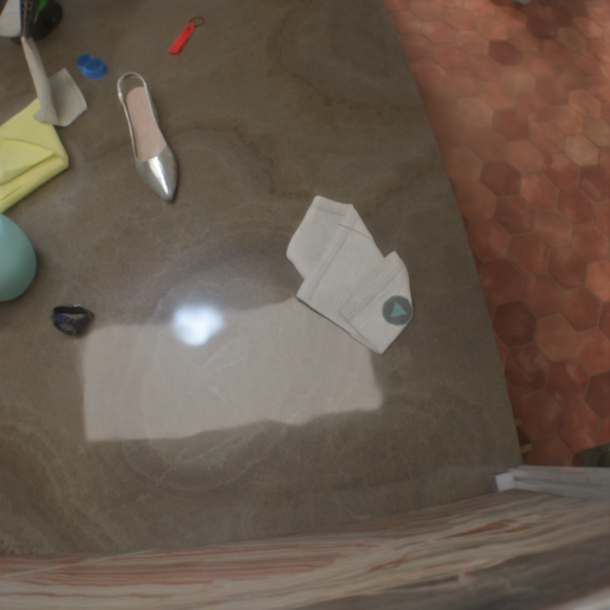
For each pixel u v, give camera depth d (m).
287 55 0.962
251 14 1.006
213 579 0.458
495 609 0.252
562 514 0.441
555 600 0.238
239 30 0.991
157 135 0.888
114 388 0.768
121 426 0.749
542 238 1.748
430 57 2.027
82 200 0.875
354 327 0.772
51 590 0.440
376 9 1.001
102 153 0.905
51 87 0.966
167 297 0.812
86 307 0.811
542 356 1.616
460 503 0.672
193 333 0.792
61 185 0.888
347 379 0.762
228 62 0.962
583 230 1.754
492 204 1.795
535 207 1.787
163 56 0.977
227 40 0.983
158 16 1.019
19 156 0.867
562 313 1.660
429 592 0.314
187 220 0.853
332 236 0.825
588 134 1.889
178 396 0.762
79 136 0.921
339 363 0.770
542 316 1.660
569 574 0.273
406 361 0.768
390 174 0.868
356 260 0.792
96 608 0.371
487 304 1.679
